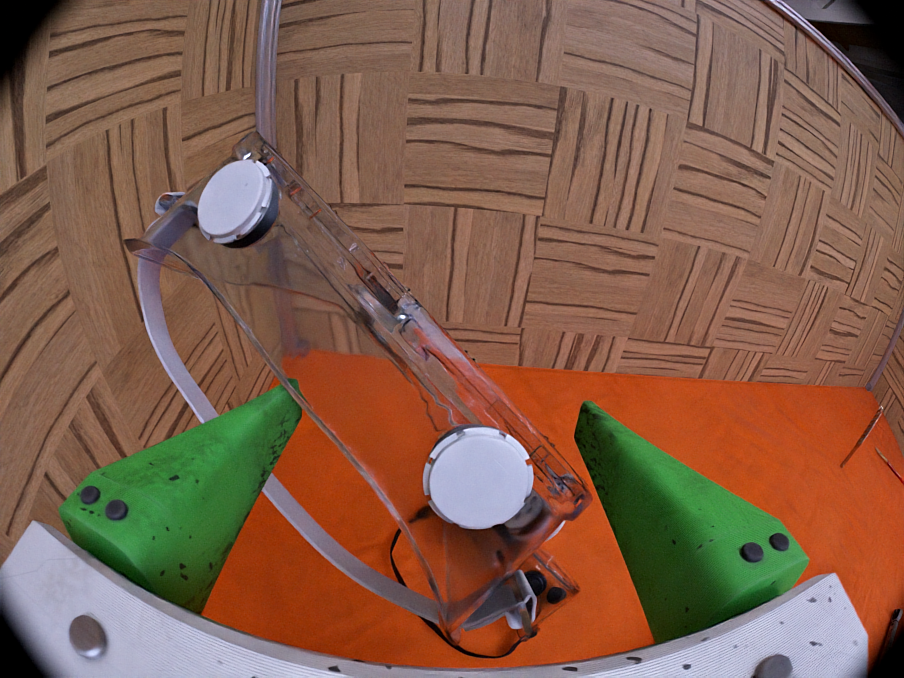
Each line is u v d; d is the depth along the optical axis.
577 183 0.449
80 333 0.179
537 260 0.517
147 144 0.214
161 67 0.186
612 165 0.430
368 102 0.397
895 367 0.512
